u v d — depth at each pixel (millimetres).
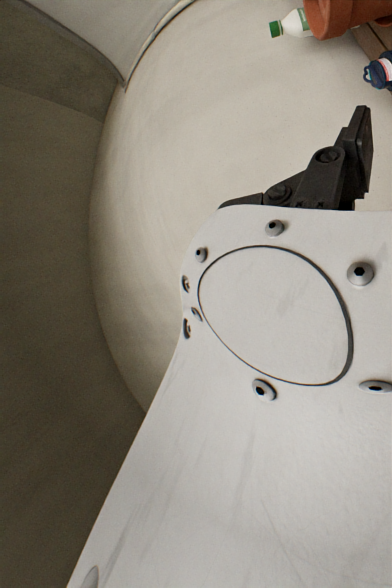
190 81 240
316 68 340
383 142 326
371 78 277
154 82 185
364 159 77
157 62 194
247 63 297
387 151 322
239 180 228
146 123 155
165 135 187
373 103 349
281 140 273
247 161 243
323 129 302
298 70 327
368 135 93
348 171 66
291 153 271
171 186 168
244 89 279
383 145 324
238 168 234
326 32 181
